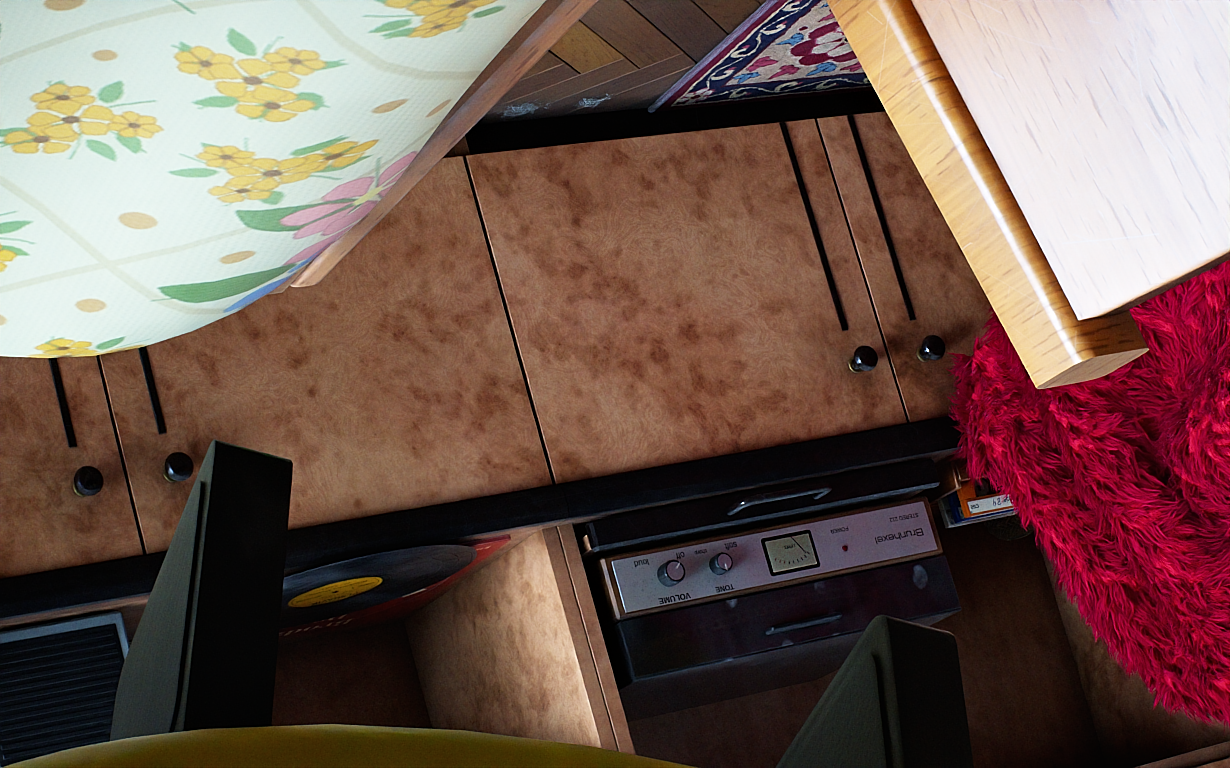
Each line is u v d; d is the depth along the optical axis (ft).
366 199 2.253
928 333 10.554
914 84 2.400
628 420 9.865
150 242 2.204
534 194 9.997
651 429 9.894
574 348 9.864
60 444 8.922
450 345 9.654
